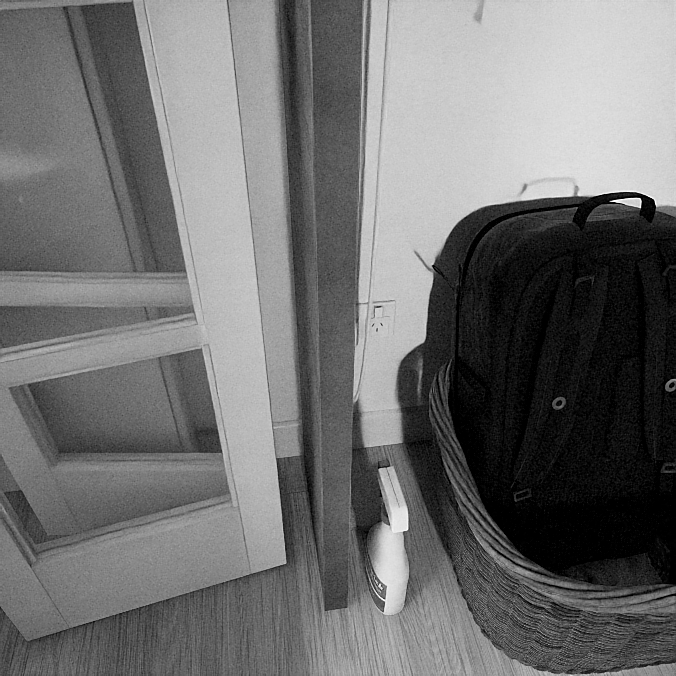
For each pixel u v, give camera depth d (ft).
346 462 2.481
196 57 1.647
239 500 2.959
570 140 2.905
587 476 2.893
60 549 2.839
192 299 2.180
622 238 2.441
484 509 2.587
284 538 3.632
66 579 2.933
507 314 2.483
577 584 2.344
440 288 3.378
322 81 1.478
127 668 3.104
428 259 3.235
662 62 2.726
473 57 2.582
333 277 1.864
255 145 2.686
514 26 2.526
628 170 3.064
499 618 2.794
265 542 3.264
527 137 2.861
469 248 2.829
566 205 2.843
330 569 3.027
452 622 3.275
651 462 2.937
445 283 3.360
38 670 3.100
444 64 2.582
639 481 2.973
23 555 2.734
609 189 3.121
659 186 3.156
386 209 2.997
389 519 2.840
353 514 3.685
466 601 3.359
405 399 3.940
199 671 3.093
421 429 4.088
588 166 3.013
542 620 2.577
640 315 2.581
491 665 3.119
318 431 2.418
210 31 1.618
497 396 2.638
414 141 2.787
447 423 2.939
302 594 3.383
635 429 2.791
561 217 2.618
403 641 3.202
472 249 2.876
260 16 2.358
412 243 3.152
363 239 3.091
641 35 2.633
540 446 2.665
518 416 2.670
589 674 3.092
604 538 2.991
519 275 2.426
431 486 3.904
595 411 2.704
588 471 2.881
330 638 3.211
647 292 2.479
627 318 2.574
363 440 4.071
